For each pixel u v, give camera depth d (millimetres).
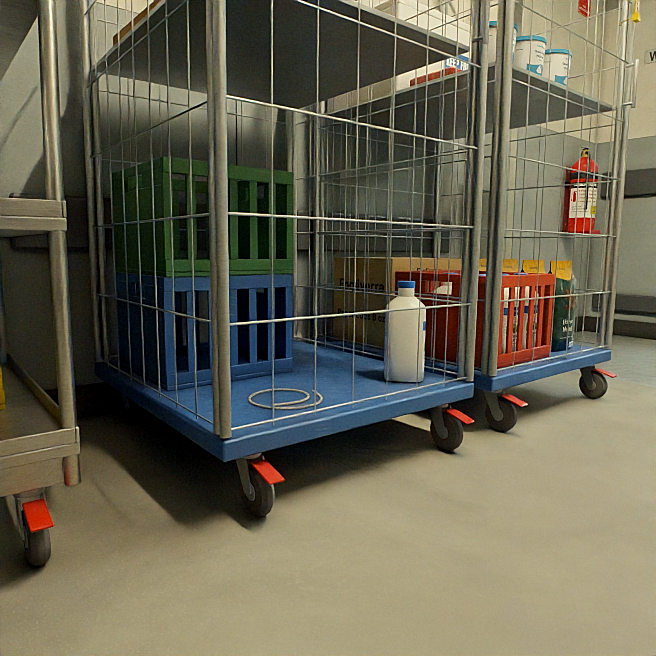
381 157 2227
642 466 1270
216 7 839
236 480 1177
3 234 1002
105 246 1555
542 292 1659
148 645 677
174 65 1402
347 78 1501
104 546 904
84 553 882
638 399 1859
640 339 3174
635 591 794
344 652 671
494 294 1409
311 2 1035
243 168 1316
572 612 748
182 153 1696
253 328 1391
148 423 1552
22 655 653
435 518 1017
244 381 1369
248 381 1369
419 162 2371
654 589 798
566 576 833
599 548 913
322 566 858
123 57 1341
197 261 1268
